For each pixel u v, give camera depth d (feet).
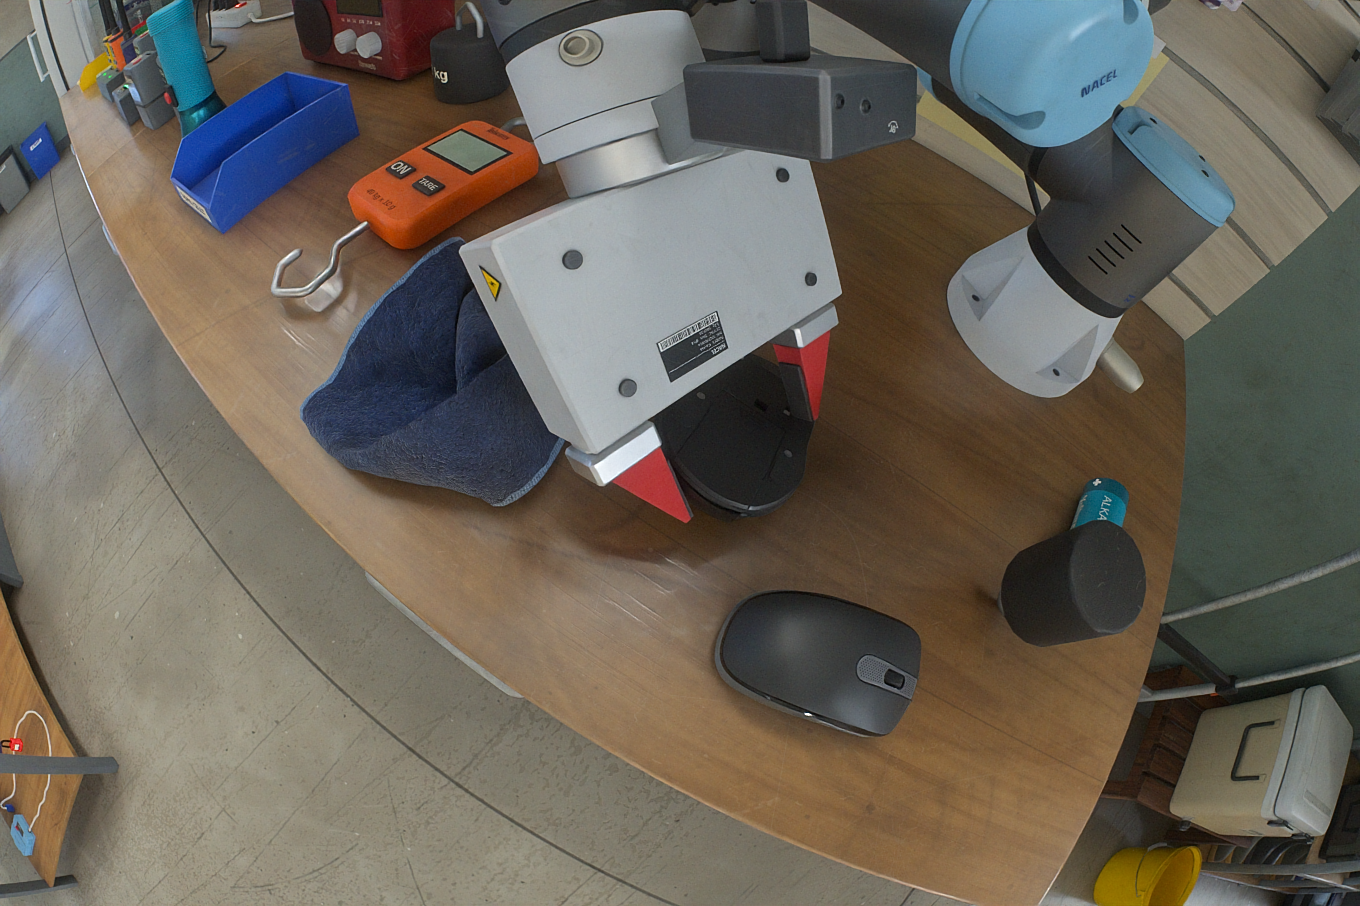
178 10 0.555
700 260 0.602
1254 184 0.889
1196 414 1.713
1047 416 1.135
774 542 0.898
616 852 2.879
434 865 2.569
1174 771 2.473
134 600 2.713
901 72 0.340
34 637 2.070
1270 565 1.854
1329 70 0.404
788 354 0.821
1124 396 1.237
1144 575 0.661
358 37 1.152
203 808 2.188
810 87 0.306
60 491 2.761
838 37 1.371
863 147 0.360
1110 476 1.104
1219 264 1.171
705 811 3.108
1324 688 1.660
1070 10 0.219
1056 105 0.310
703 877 2.878
